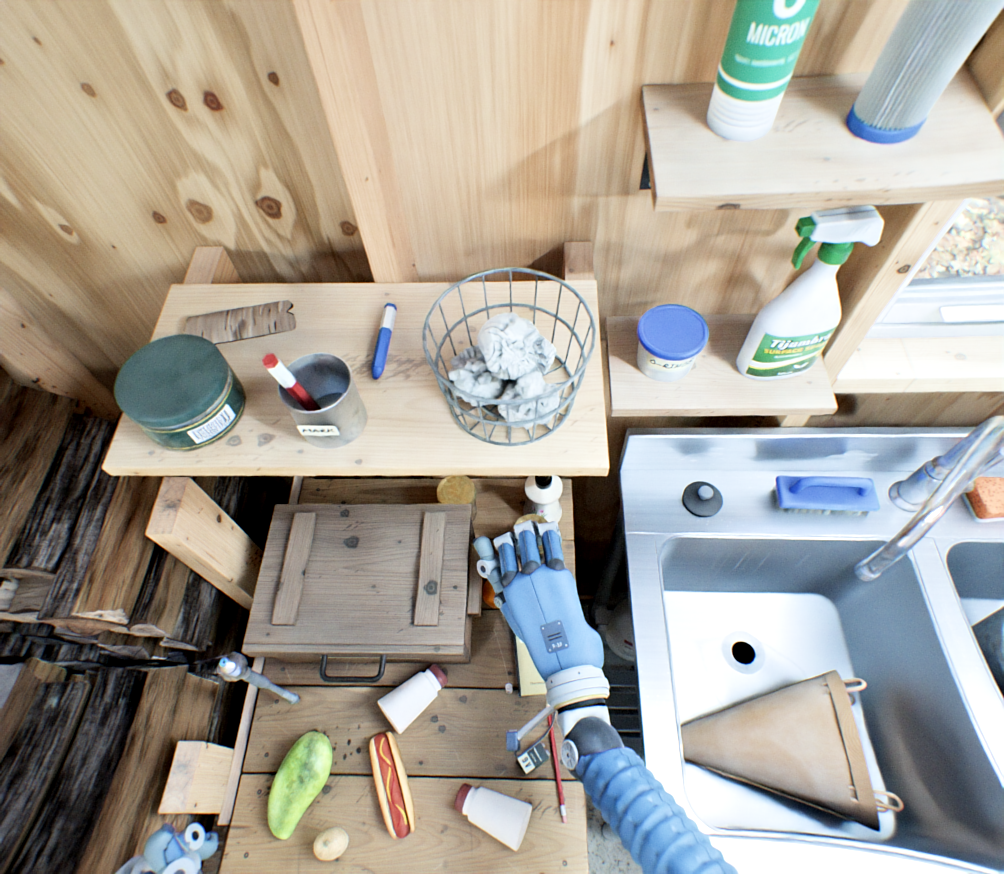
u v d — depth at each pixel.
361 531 1.070
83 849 0.969
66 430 1.035
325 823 1.004
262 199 0.832
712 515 1.137
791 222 0.842
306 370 0.690
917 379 0.976
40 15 0.668
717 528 1.131
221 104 0.724
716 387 0.922
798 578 1.289
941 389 0.997
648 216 0.837
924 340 1.007
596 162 0.772
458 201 0.824
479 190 0.809
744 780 1.149
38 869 0.949
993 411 1.202
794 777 1.079
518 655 1.107
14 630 1.099
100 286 0.980
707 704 1.266
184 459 0.704
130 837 0.936
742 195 0.600
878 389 1.000
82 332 1.075
